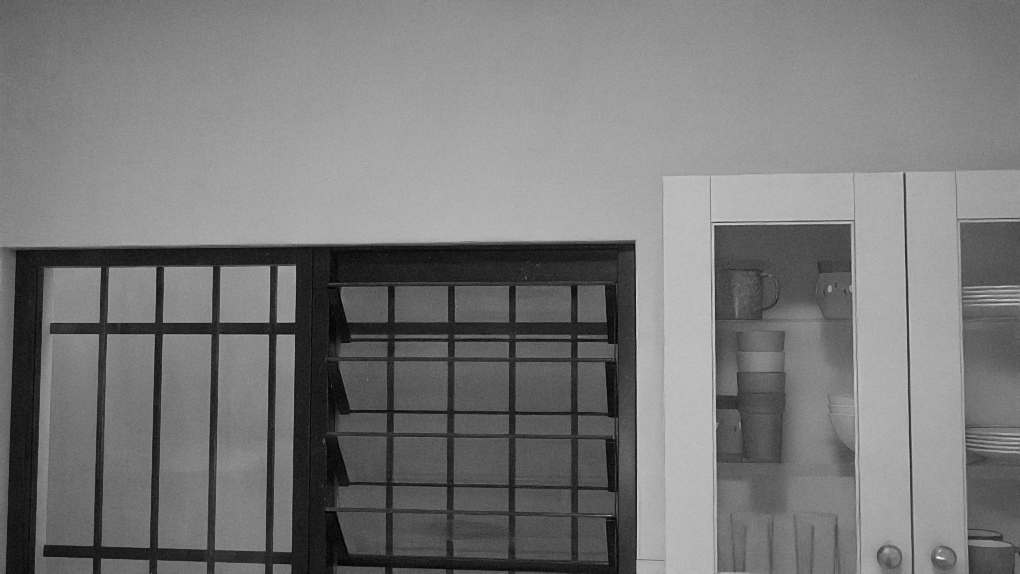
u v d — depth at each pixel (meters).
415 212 2.043
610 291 2.018
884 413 1.624
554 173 2.012
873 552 1.613
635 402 2.014
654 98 1.996
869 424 1.626
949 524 1.601
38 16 2.176
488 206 2.025
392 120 2.062
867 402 1.629
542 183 2.014
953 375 1.615
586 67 2.018
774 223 1.669
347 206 2.062
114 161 2.132
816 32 1.965
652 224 1.982
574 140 2.011
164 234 2.108
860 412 1.629
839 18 1.961
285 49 2.101
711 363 1.664
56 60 2.164
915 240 1.635
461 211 2.031
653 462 1.954
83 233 2.131
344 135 2.073
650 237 1.981
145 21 2.144
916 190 1.640
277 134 2.091
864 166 1.938
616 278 2.075
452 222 2.032
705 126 1.981
